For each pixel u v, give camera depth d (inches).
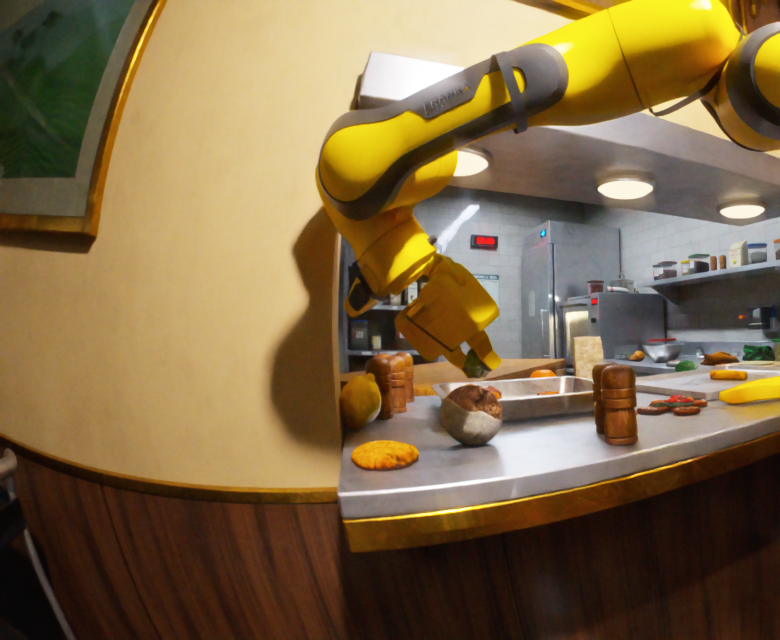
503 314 153.20
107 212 7.36
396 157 12.32
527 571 21.47
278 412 14.53
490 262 151.98
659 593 27.16
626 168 33.35
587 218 177.13
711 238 122.01
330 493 15.16
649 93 15.57
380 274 15.96
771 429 25.98
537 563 22.00
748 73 12.90
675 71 15.11
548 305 135.76
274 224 15.42
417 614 16.45
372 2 18.89
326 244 17.40
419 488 13.10
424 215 136.58
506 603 20.09
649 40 14.23
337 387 18.46
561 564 22.98
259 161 14.79
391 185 12.68
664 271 121.29
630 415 21.30
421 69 19.97
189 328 11.48
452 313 16.36
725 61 15.50
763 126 13.85
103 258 7.18
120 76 6.56
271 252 15.25
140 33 7.06
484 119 12.89
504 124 13.33
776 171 39.60
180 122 10.97
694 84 15.91
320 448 15.76
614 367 21.53
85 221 5.69
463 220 146.35
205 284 12.41
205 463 10.82
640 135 29.83
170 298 10.74
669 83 15.47
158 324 10.02
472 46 23.52
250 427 13.25
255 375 13.96
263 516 12.27
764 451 25.37
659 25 14.17
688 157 32.59
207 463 10.92
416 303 17.64
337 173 11.59
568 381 37.05
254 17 13.60
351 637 13.34
